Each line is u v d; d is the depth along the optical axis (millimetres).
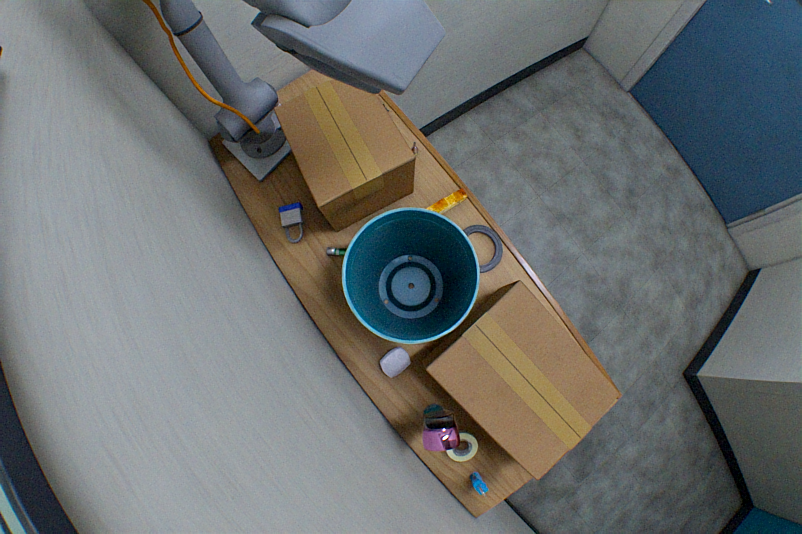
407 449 552
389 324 553
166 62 457
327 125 532
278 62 653
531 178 1488
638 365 1330
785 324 911
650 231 1463
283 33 204
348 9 205
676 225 1478
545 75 1618
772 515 868
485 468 567
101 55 273
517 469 567
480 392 486
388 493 329
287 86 716
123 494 79
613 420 1276
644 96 1553
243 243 510
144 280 196
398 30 220
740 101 1048
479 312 567
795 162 918
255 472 174
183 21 343
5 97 95
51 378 80
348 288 476
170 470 114
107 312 140
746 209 1315
